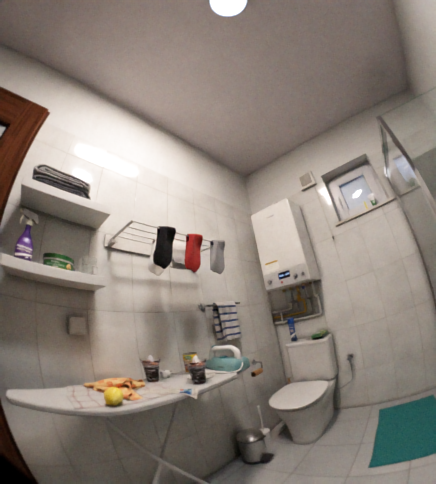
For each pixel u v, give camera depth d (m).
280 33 1.110
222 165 2.269
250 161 2.330
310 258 1.646
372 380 1.083
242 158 2.263
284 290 1.750
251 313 1.607
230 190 2.182
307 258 1.587
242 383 1.158
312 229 1.869
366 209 1.586
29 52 0.658
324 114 1.844
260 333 1.573
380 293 1.333
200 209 1.678
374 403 0.968
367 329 1.293
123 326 0.809
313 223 1.879
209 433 0.747
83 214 0.782
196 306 1.228
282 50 1.235
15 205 0.575
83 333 0.604
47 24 0.576
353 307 1.430
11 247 0.509
